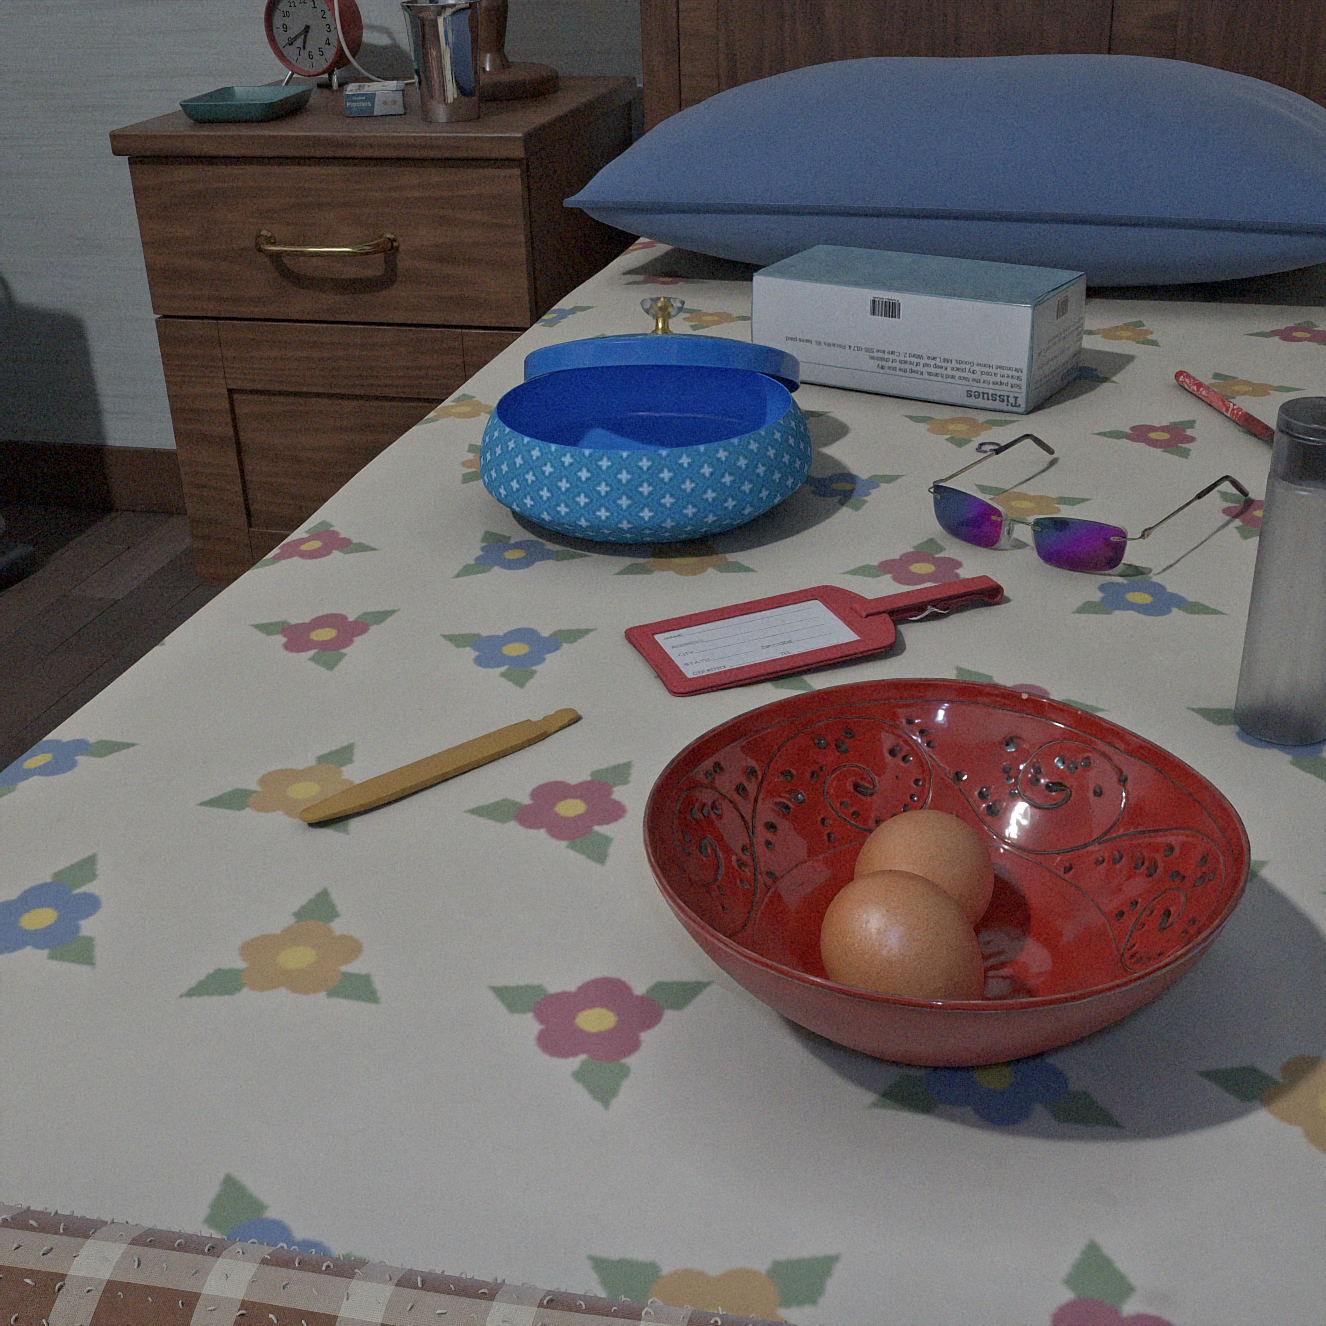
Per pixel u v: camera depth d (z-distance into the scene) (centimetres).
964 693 56.0
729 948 43.4
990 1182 44.1
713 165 127.4
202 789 63.9
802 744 55.6
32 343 215.4
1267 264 119.0
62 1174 45.3
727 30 162.1
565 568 82.1
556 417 95.1
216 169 155.9
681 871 49.6
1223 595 77.5
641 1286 41.6
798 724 55.6
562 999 51.9
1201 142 118.2
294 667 73.8
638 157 129.5
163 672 73.6
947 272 106.7
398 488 93.5
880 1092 47.4
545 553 84.0
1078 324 106.1
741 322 123.9
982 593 76.9
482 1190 44.7
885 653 72.8
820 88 131.9
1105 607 76.3
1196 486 90.1
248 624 78.0
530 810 61.8
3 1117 47.4
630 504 80.5
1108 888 51.6
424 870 58.7
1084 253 122.2
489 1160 45.7
